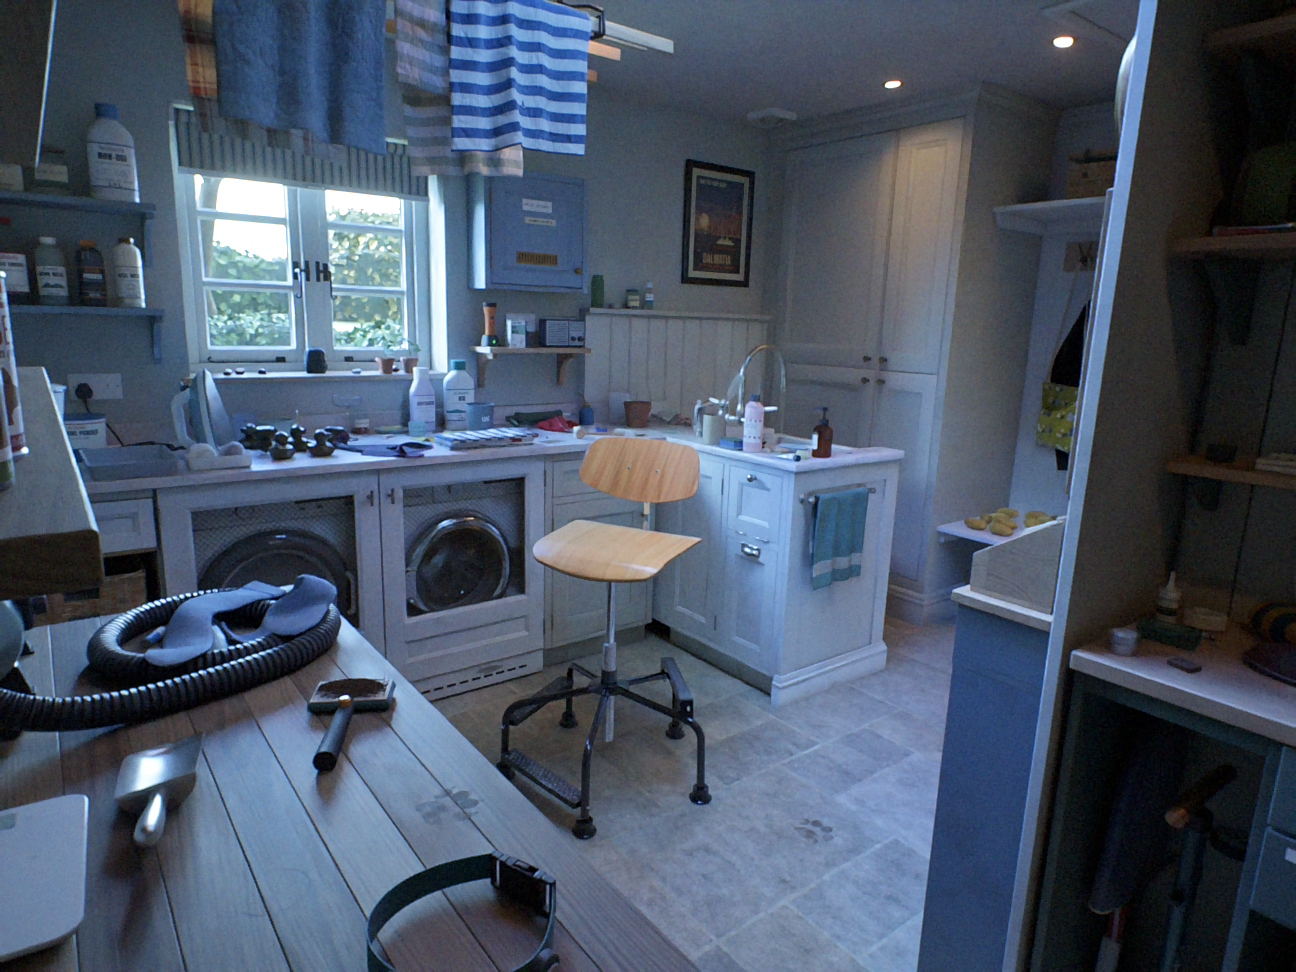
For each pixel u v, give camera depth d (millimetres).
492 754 2583
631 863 2087
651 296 3886
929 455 3692
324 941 636
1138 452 1423
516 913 672
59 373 2588
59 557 327
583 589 3236
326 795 827
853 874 2070
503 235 3264
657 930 658
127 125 2578
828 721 2866
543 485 3020
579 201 3445
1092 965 1672
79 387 2601
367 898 684
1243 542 1509
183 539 2311
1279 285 1427
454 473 2790
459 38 1855
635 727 2783
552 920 631
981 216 3517
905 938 1859
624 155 3725
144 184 2634
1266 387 1457
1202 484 1464
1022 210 3488
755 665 3038
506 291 3488
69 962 608
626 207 3783
